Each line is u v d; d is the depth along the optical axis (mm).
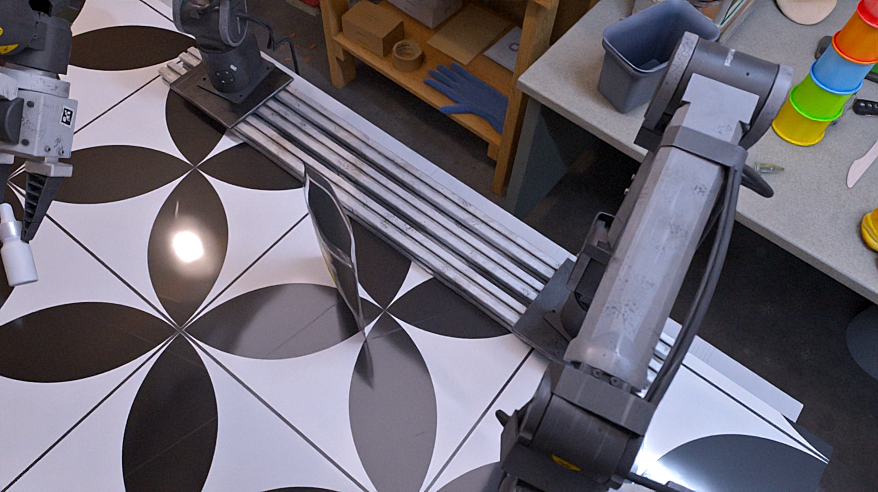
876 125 1286
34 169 618
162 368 806
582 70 1326
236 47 933
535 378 823
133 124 1002
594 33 1385
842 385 1807
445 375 819
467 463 765
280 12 2473
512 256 888
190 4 876
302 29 2432
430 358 830
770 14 1444
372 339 839
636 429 382
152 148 980
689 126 446
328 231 809
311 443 768
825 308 1930
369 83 2308
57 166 623
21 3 567
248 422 777
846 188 1201
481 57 2064
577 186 2118
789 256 2018
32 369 798
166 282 867
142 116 1011
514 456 418
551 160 1751
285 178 964
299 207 938
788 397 830
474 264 890
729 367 847
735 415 811
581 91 1296
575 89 1298
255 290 867
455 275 859
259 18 922
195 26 885
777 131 1258
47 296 848
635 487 494
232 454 757
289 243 907
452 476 756
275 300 861
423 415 791
